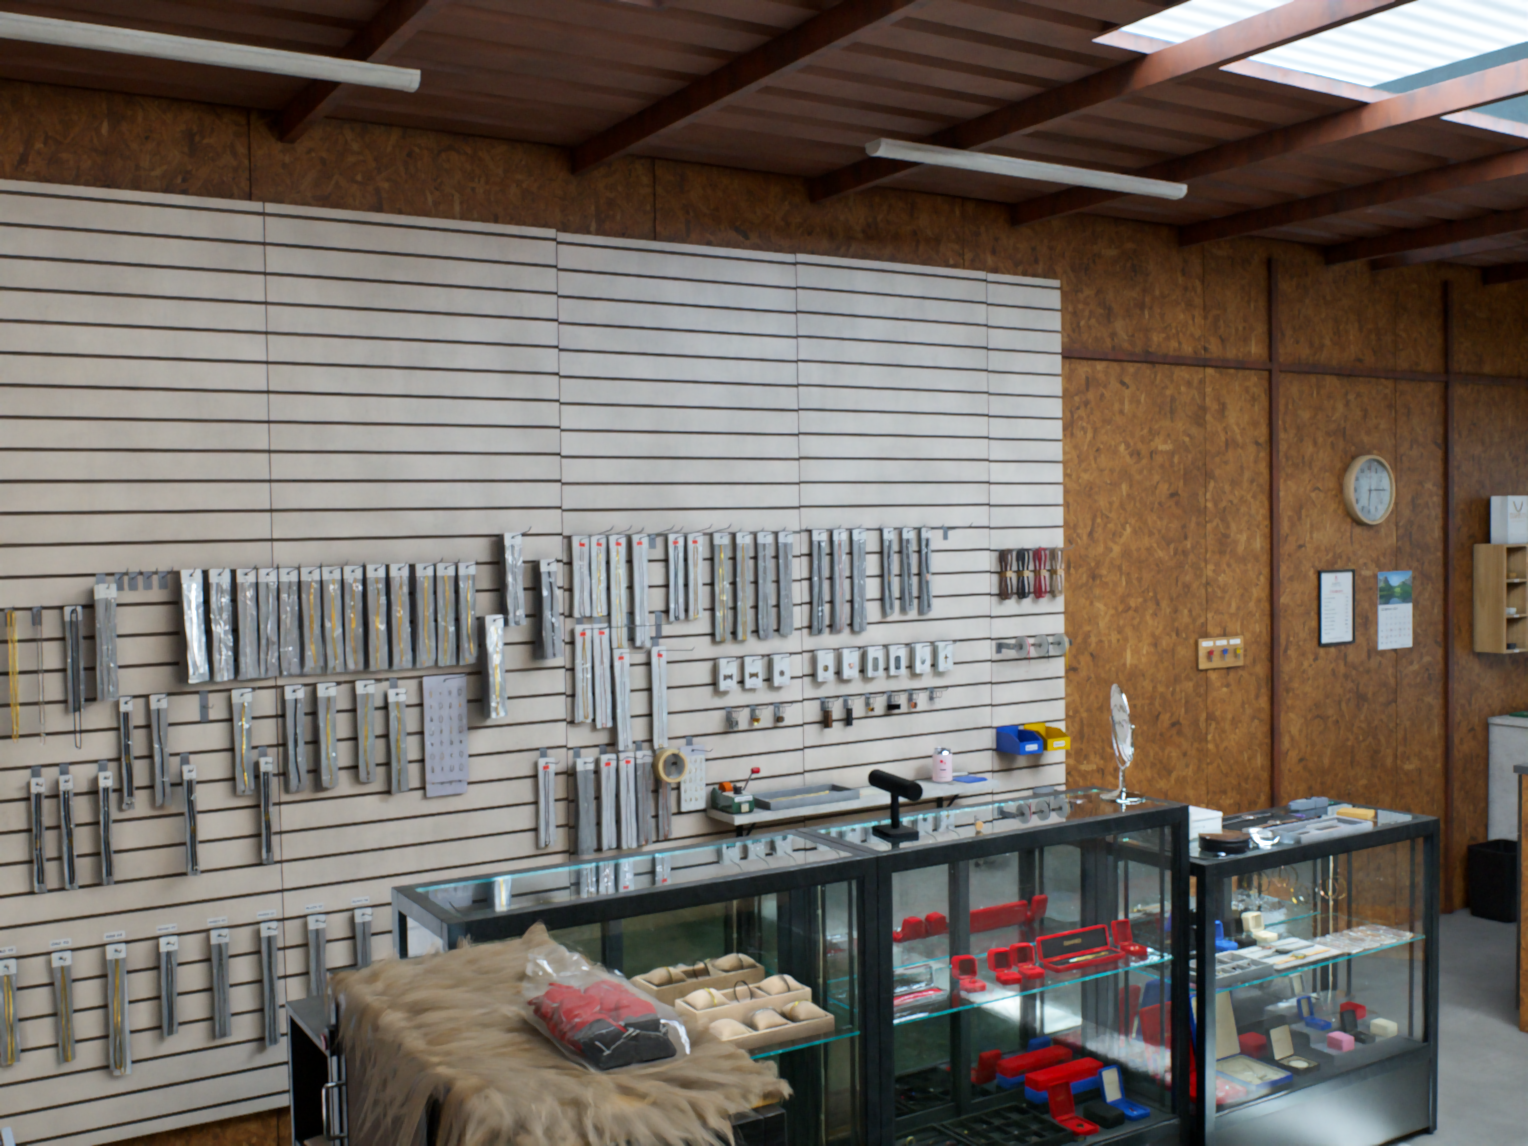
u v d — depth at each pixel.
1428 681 6.659
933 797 5.140
